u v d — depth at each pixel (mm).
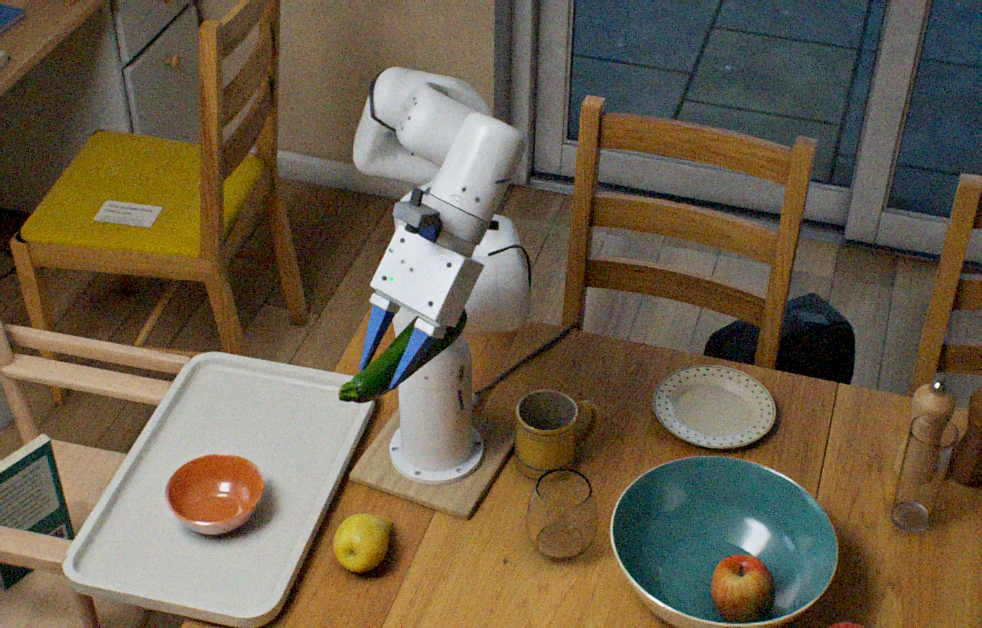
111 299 3422
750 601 1705
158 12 3330
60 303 3408
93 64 3249
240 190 2986
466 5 3361
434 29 3426
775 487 1828
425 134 1625
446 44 3441
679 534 1845
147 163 3050
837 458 1980
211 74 2556
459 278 1574
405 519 1886
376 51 3512
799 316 2682
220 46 2540
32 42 2871
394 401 2059
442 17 3399
